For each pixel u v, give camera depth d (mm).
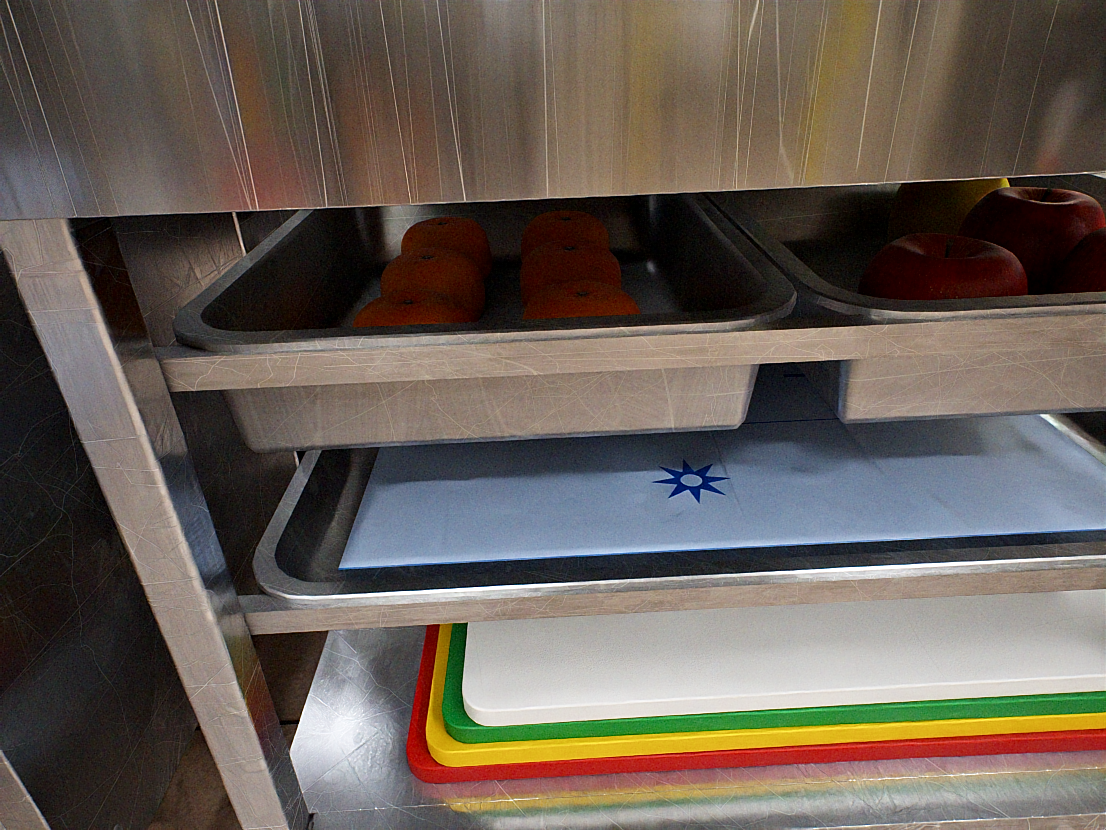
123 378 248
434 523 407
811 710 410
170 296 484
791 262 336
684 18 159
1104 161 176
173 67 159
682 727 412
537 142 169
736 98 166
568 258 410
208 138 166
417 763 419
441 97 164
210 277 544
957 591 346
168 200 172
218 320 313
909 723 416
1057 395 320
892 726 416
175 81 160
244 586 577
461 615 341
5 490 330
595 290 360
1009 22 162
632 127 168
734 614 457
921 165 175
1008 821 396
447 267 407
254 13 155
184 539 283
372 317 342
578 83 164
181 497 281
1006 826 398
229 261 579
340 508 429
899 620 448
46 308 234
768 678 412
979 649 426
